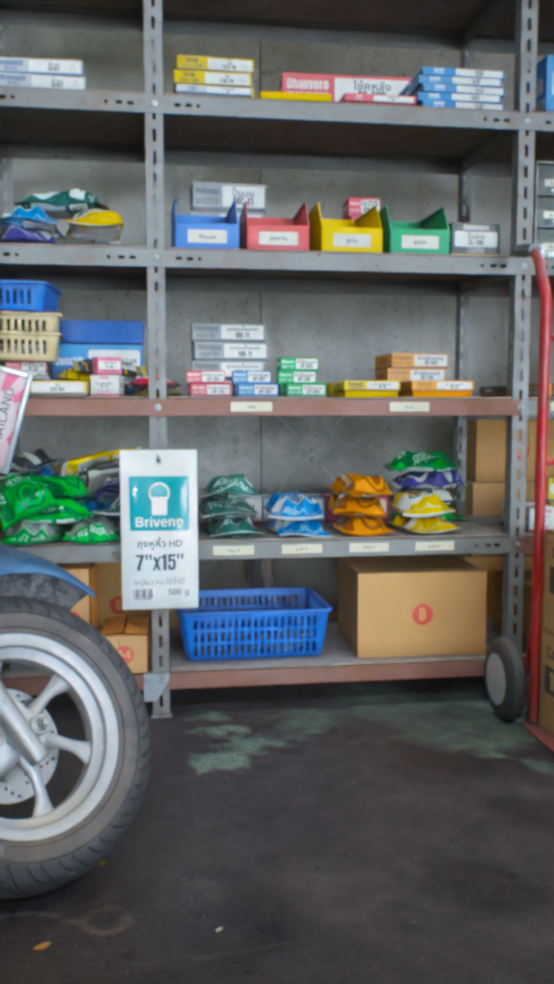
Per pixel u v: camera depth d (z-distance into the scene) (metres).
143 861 1.558
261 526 2.545
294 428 3.253
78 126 2.394
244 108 2.182
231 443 3.226
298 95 2.219
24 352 2.330
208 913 1.397
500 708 2.239
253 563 3.033
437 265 2.284
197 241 2.206
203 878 1.502
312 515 2.336
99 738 1.590
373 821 1.710
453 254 2.293
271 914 1.394
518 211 2.304
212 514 2.297
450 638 2.423
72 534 2.248
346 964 1.269
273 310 3.204
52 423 3.131
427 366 2.525
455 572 2.408
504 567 2.418
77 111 2.274
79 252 2.158
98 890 1.464
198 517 2.577
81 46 3.033
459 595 2.414
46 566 1.612
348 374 3.263
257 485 3.253
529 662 2.254
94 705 1.610
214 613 2.336
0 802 1.503
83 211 2.233
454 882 1.489
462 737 2.148
